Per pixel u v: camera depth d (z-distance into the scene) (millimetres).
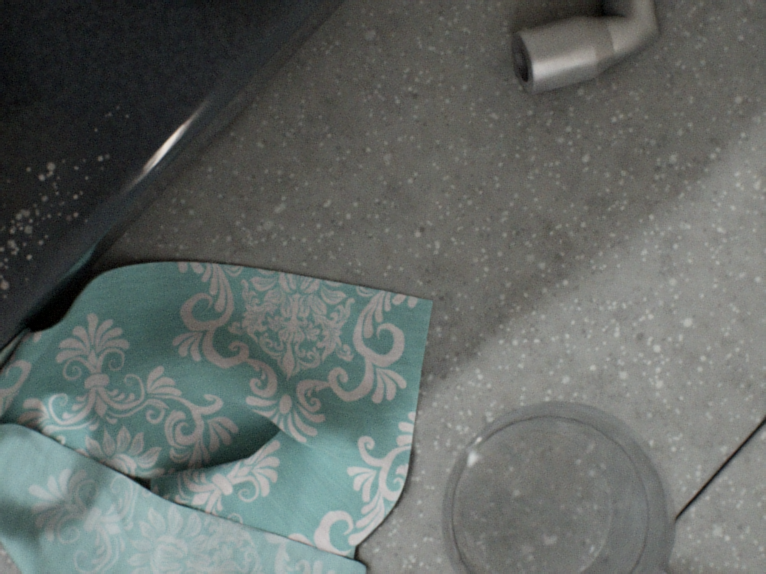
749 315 626
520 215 630
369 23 638
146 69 590
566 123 634
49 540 614
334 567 614
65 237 585
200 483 604
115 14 592
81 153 588
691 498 621
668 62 636
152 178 592
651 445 621
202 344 614
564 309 627
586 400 623
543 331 626
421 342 625
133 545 608
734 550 617
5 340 592
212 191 632
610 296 627
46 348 604
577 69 613
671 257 628
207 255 630
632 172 632
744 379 623
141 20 592
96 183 586
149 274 626
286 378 612
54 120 589
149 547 605
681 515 621
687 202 630
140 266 625
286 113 635
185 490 605
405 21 638
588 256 629
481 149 633
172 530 602
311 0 595
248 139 634
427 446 622
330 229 631
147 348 620
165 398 620
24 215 586
